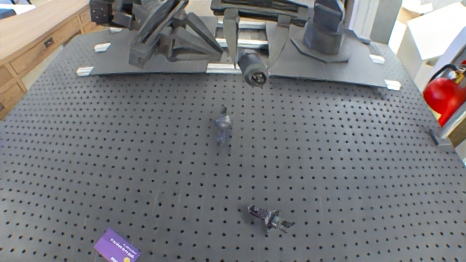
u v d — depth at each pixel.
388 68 0.829
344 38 0.894
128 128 0.615
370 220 0.462
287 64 0.750
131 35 0.878
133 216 0.469
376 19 2.049
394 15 1.983
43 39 1.207
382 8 1.951
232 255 0.428
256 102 0.678
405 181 0.519
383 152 0.576
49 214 0.450
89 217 0.458
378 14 2.005
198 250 0.432
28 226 0.428
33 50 1.156
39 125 0.620
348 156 0.569
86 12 1.475
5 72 1.038
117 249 0.421
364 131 0.620
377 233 0.442
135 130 0.611
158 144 0.585
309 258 0.421
